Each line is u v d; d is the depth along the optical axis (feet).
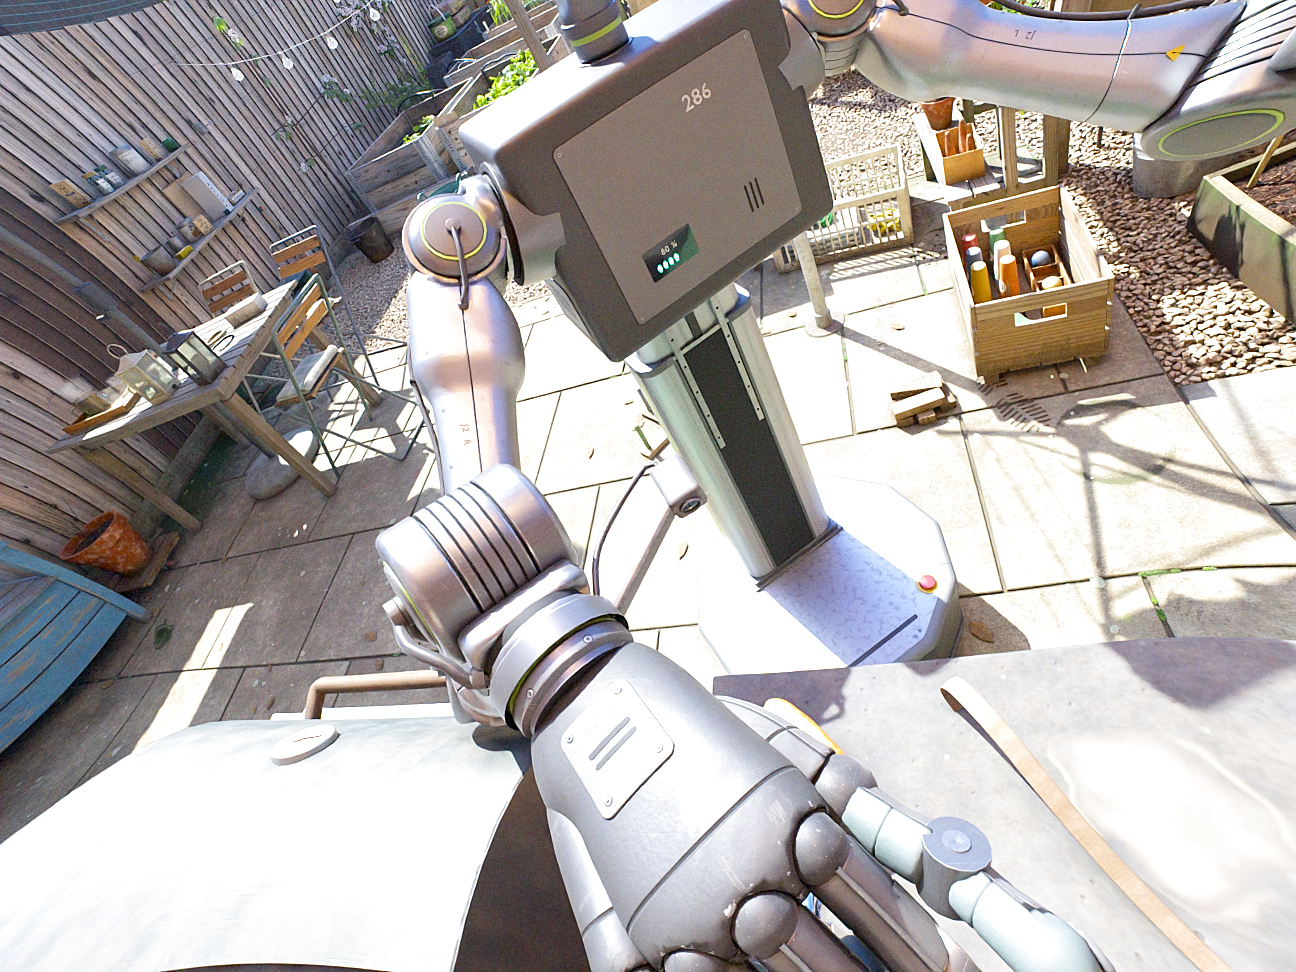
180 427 13.159
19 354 11.118
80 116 12.817
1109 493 5.297
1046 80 2.356
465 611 0.947
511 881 1.587
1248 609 4.440
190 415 13.413
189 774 2.215
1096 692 1.918
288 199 16.754
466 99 17.042
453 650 0.960
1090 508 5.289
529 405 9.675
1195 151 2.417
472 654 0.909
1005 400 6.318
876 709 2.164
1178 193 7.058
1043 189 6.542
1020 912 0.572
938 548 4.720
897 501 5.102
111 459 10.403
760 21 2.280
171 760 2.356
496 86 16.766
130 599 11.047
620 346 2.722
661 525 1.035
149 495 10.850
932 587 4.530
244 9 16.622
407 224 2.275
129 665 9.727
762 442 4.321
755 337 3.860
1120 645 1.969
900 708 2.134
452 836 1.602
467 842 1.572
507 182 2.242
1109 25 2.318
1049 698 1.962
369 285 15.930
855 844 0.649
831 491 5.415
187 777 2.199
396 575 0.940
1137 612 4.657
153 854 1.939
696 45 2.234
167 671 9.223
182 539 11.638
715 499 4.457
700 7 2.272
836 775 0.720
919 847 0.640
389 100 20.153
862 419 6.903
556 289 2.802
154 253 12.356
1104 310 5.689
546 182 2.265
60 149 12.353
